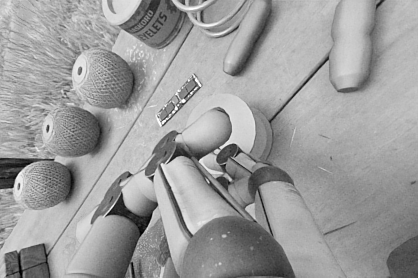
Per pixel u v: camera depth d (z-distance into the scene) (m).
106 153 0.357
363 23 0.151
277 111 0.199
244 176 0.099
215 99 0.183
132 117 0.327
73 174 0.412
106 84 0.285
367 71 0.151
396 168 0.149
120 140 0.338
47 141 0.328
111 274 0.069
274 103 0.199
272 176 0.087
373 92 0.160
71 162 0.423
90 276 0.066
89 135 0.344
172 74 0.285
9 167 0.700
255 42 0.218
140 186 0.084
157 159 0.081
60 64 2.316
